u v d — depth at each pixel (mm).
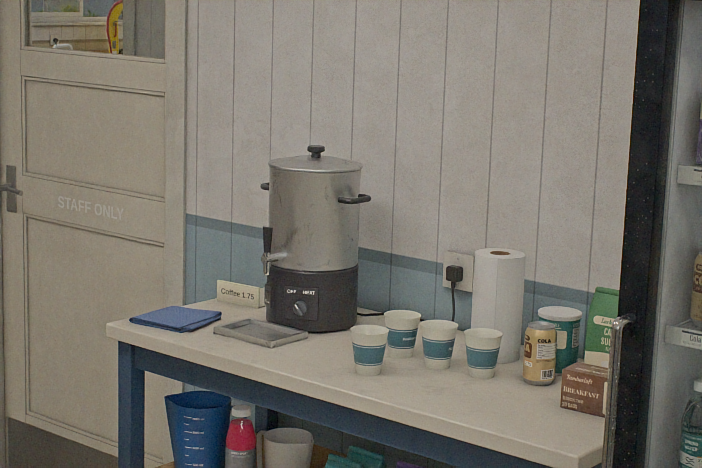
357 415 2693
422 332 2829
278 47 3407
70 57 4099
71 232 4220
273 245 3088
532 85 2946
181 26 3605
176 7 3608
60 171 4217
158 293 3995
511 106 2988
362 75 3246
